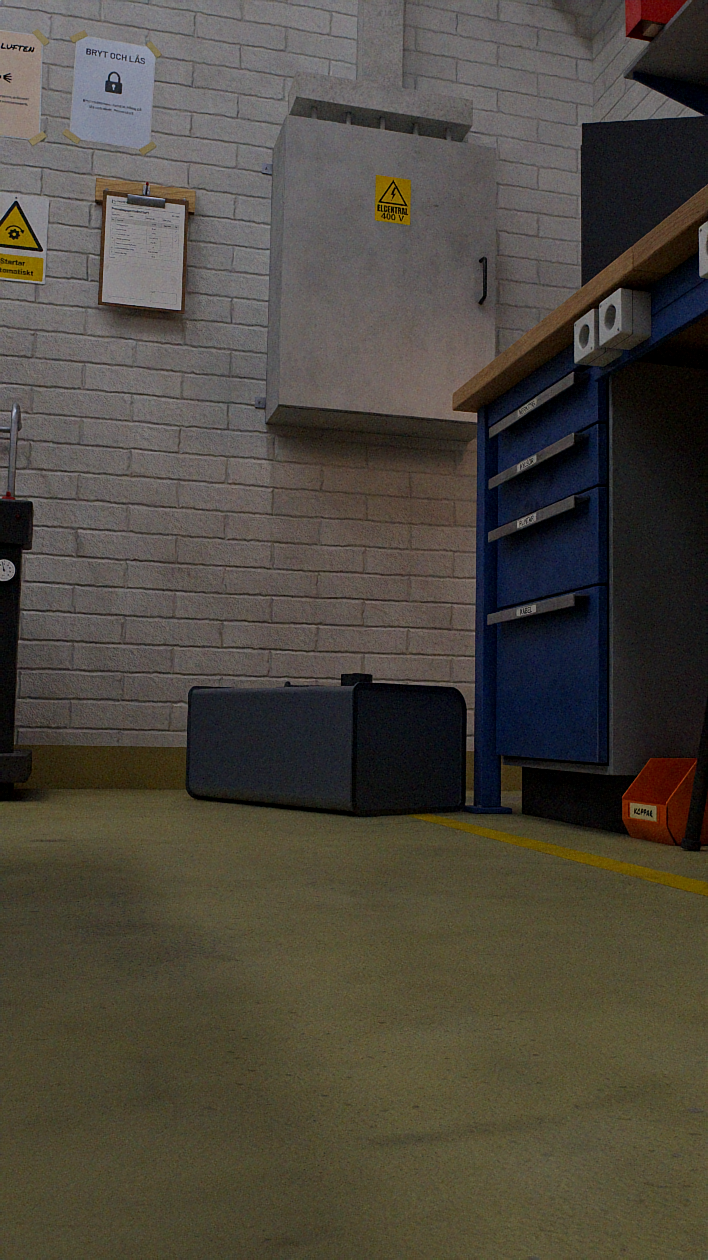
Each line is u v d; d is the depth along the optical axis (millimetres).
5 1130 469
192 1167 435
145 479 3008
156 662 2977
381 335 3000
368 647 3130
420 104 3172
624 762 1866
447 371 3041
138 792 2773
